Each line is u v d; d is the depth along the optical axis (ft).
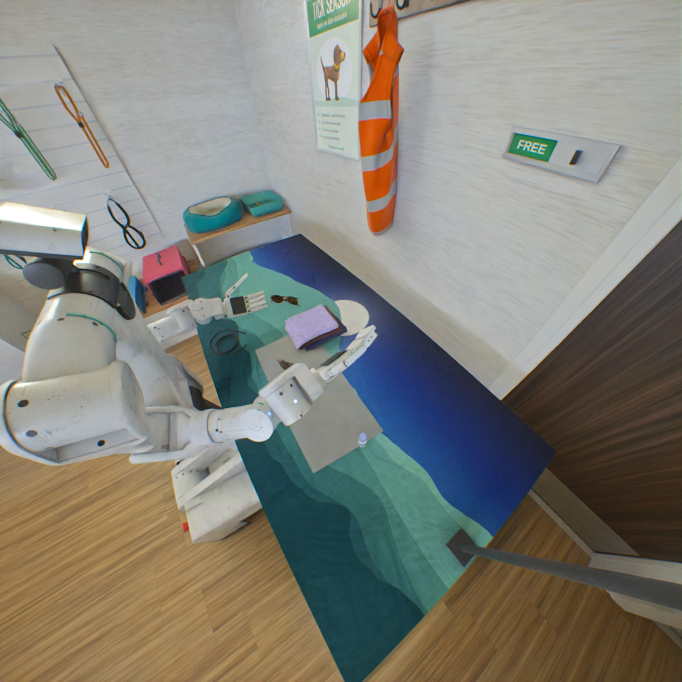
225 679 2.544
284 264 4.279
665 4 0.942
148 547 3.486
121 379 0.931
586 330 2.297
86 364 0.904
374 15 2.035
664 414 1.953
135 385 1.110
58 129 3.779
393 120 2.368
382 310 3.441
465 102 1.957
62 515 3.693
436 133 2.340
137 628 2.818
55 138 3.825
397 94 2.283
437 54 1.914
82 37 3.309
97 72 3.656
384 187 2.909
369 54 2.061
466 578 3.265
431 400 2.531
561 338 2.261
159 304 5.662
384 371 2.783
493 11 1.468
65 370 0.854
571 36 1.248
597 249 1.699
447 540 1.700
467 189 2.397
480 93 1.825
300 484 2.006
